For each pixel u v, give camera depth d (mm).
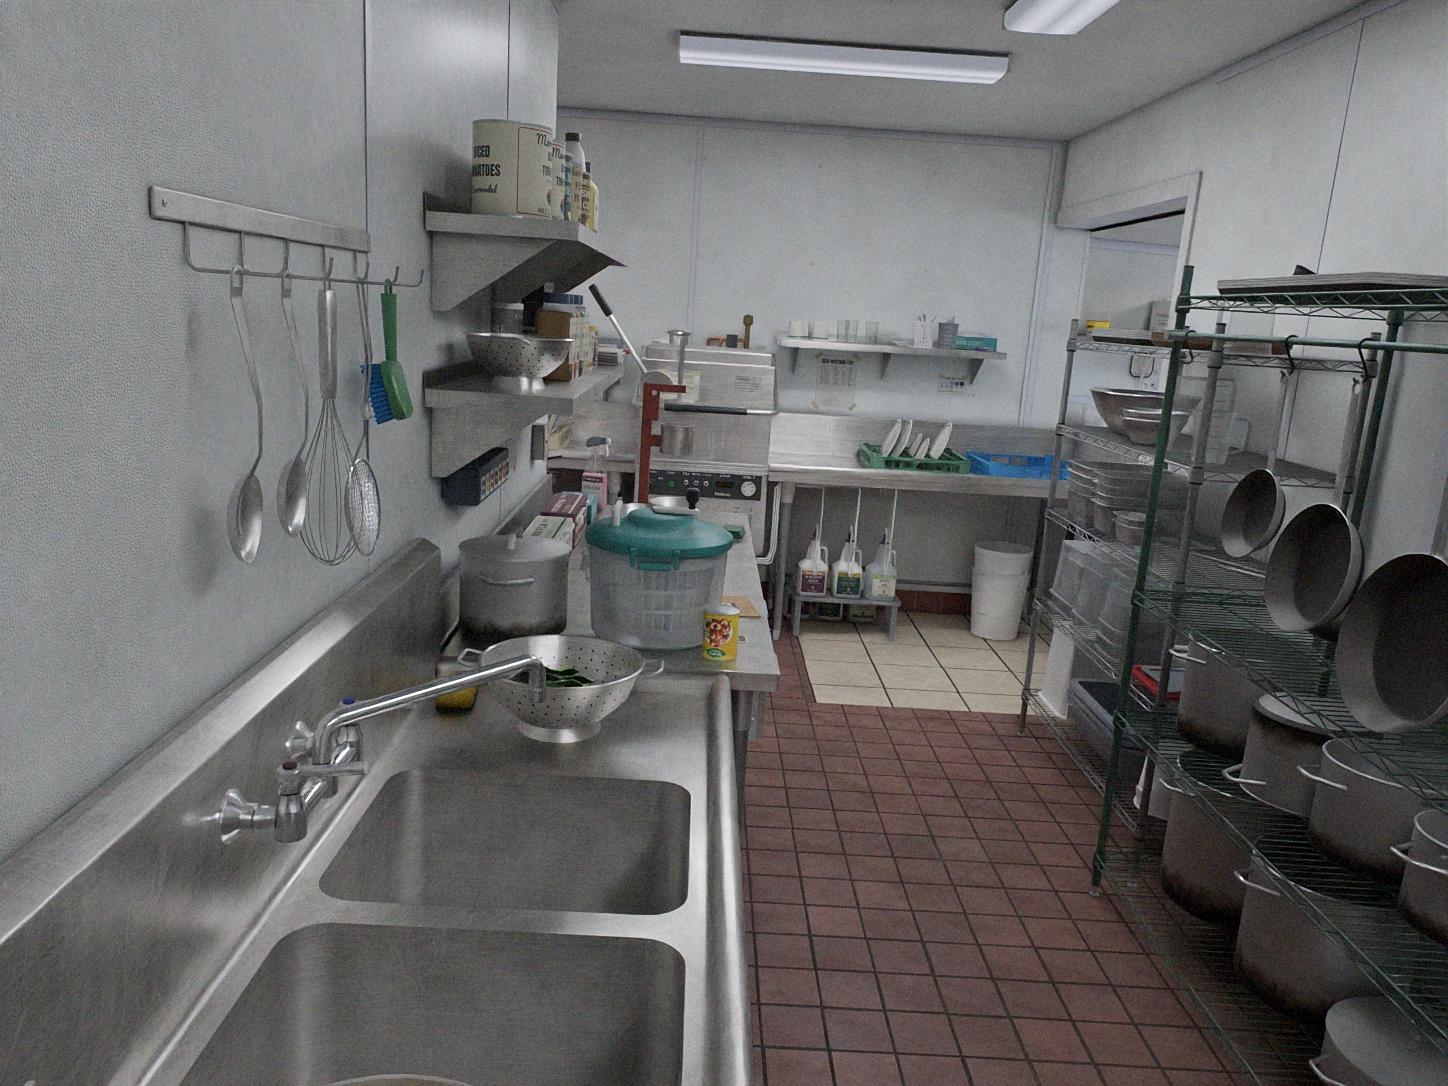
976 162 5711
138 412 1076
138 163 1051
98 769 1043
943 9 3441
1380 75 3053
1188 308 2843
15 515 893
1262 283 2554
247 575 1362
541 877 1823
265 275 1154
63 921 904
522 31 3012
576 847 1812
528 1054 1376
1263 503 2374
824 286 5839
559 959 1349
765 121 5653
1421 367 2799
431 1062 1378
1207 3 3222
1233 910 2793
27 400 900
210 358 1225
